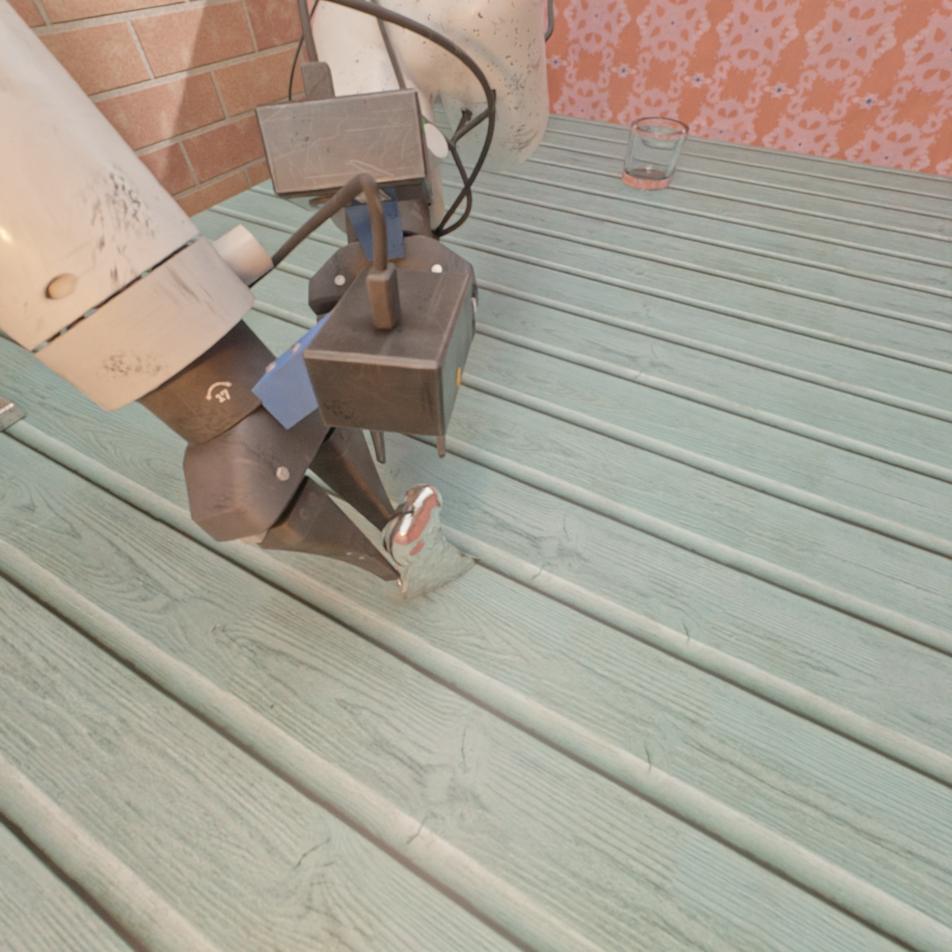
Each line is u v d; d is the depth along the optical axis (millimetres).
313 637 310
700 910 228
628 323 533
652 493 385
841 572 341
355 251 277
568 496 382
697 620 318
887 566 345
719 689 291
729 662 301
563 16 897
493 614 320
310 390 183
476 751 270
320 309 286
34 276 138
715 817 251
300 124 186
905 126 792
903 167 827
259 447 192
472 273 281
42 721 278
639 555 349
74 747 270
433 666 299
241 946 220
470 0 245
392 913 227
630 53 889
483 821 249
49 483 387
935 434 428
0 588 330
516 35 262
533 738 274
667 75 887
